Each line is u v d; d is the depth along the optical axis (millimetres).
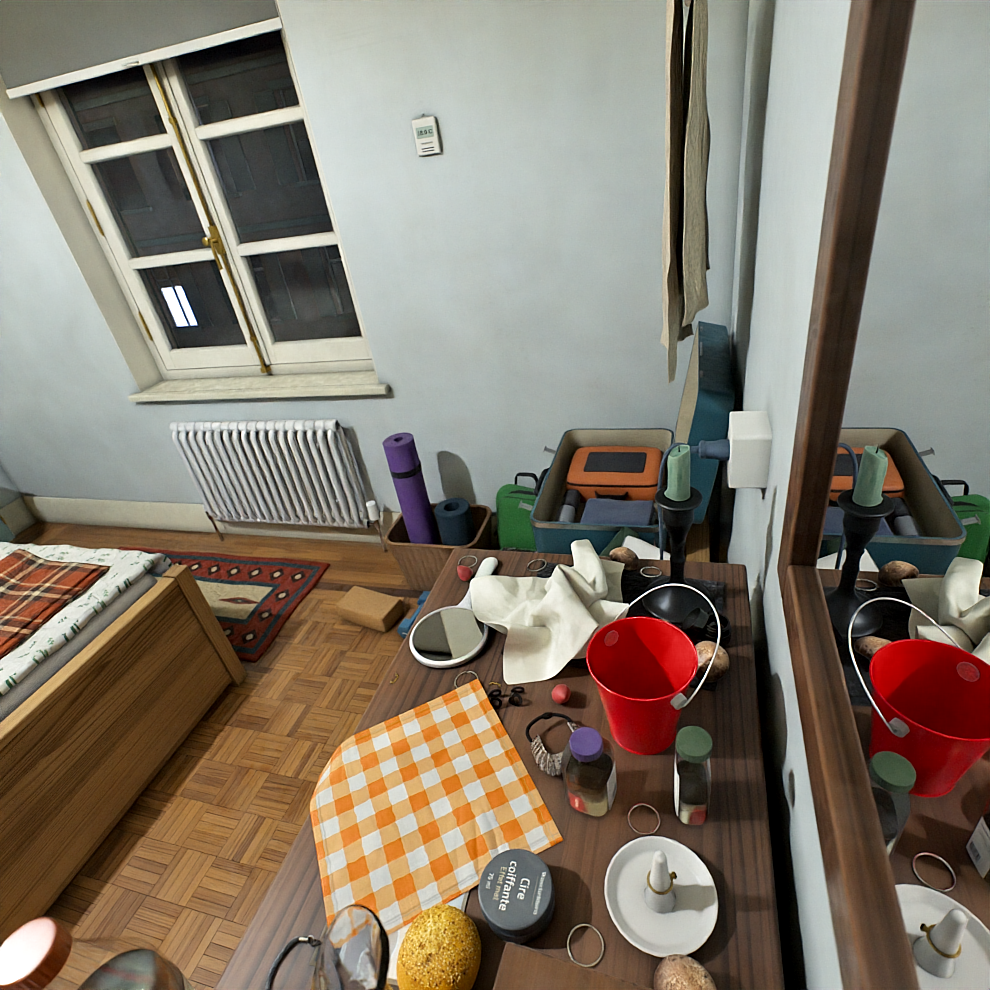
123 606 1650
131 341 2490
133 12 1747
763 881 521
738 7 1353
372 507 2420
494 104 1592
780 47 796
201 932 1355
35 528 3218
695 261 1037
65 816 1448
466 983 470
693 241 1018
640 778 619
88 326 2415
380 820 617
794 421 621
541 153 1627
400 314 2011
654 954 475
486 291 1887
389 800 635
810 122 569
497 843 581
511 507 2094
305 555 2624
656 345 1836
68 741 1451
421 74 1598
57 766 1426
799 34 645
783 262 724
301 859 595
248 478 2578
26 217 2201
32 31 1857
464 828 598
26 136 2072
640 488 1739
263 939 537
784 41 759
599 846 566
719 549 2017
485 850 576
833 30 480
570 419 2059
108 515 3071
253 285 2273
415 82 1613
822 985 425
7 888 1324
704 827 567
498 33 1502
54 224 2185
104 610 1609
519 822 596
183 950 1327
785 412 683
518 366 2001
